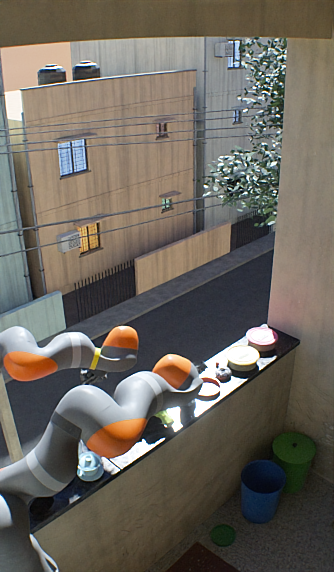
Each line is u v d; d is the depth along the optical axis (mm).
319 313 2619
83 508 1934
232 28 1583
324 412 2829
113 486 2026
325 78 2115
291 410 3018
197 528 2731
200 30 1490
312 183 2372
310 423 2939
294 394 2954
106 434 1277
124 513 2157
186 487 2475
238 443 2718
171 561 2544
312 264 2543
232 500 2899
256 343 2667
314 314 2645
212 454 2544
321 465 2990
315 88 2169
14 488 1341
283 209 2552
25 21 1097
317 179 2344
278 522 2743
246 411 2645
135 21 1313
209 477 2617
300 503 2854
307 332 2722
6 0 1044
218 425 2477
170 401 1532
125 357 1955
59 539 1893
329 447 2891
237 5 1561
